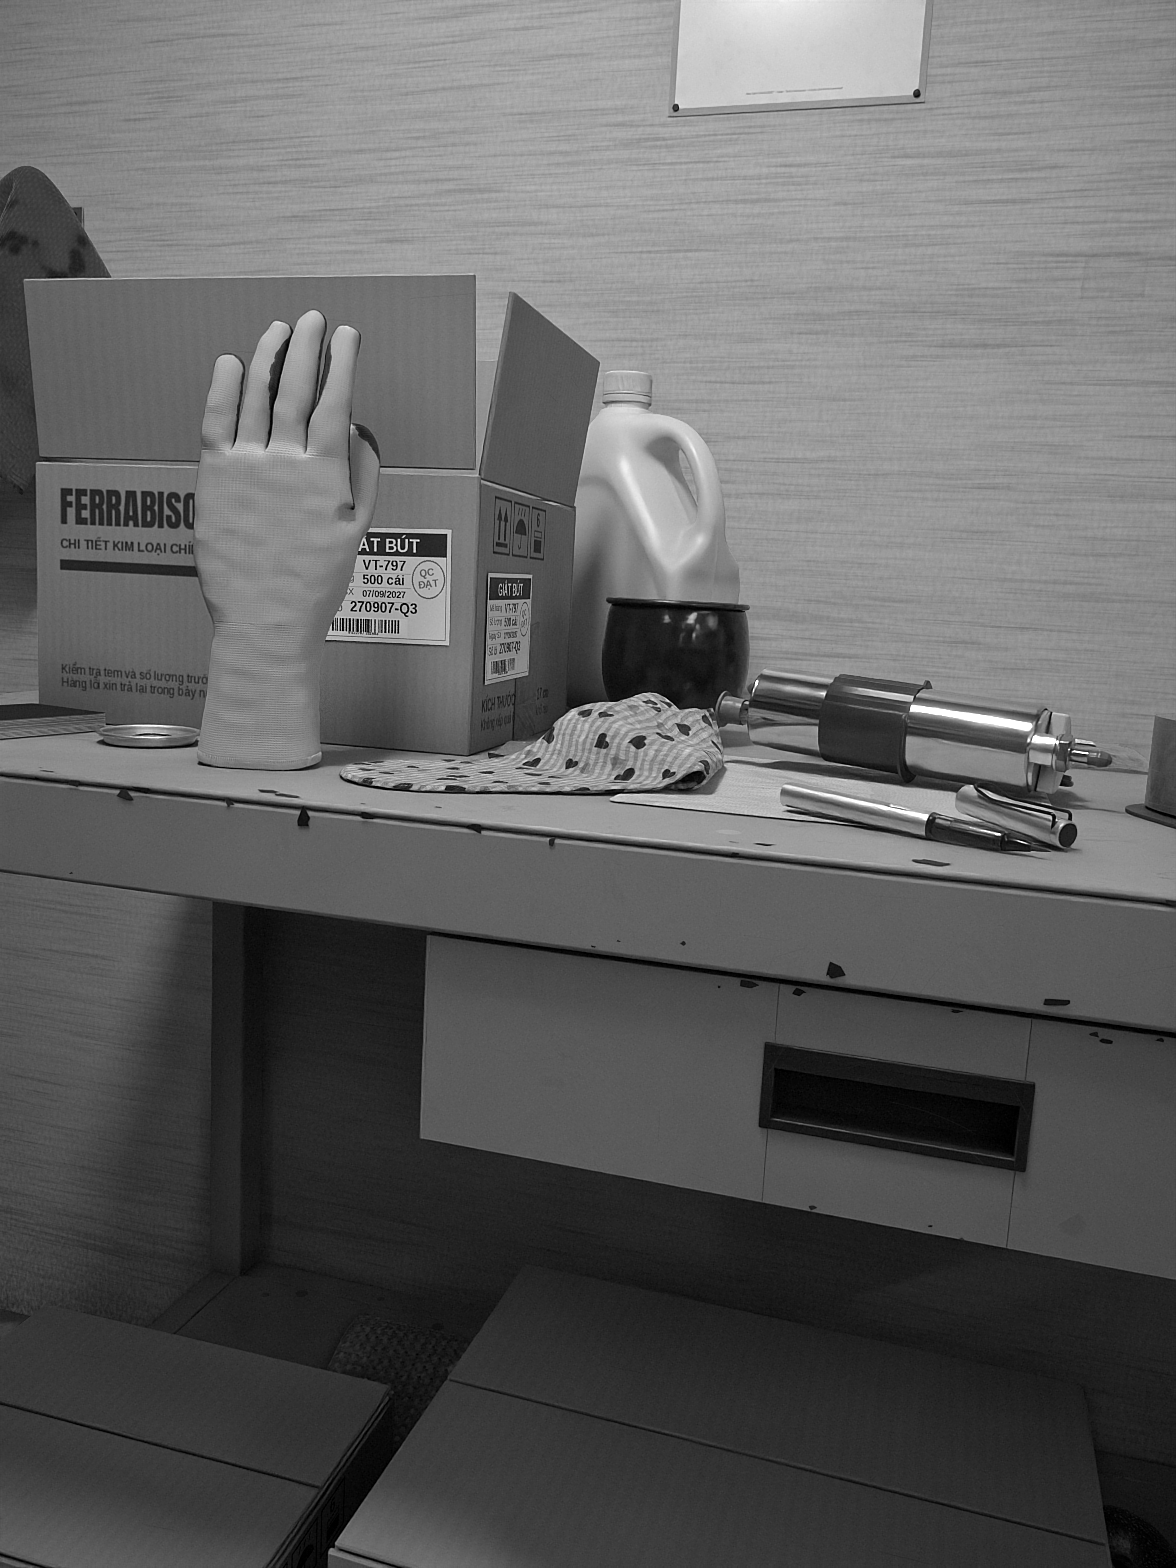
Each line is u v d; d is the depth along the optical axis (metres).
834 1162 0.516
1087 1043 0.481
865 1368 0.819
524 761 0.682
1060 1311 1.132
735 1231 1.214
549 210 1.138
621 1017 0.535
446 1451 0.719
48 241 1.195
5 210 1.191
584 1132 0.547
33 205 1.192
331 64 1.180
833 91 1.054
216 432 0.626
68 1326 0.933
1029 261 1.029
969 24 1.019
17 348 1.198
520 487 0.785
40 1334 0.922
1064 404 1.035
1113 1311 1.119
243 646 0.633
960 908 0.482
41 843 0.604
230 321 0.726
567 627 0.925
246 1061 1.283
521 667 0.818
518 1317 0.856
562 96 1.121
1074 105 1.004
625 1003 0.534
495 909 0.539
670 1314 0.869
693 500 1.019
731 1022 0.521
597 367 0.890
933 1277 1.162
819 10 1.049
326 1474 0.793
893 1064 0.503
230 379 0.627
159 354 0.742
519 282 1.155
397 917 0.553
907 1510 0.691
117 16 1.237
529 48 1.124
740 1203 1.208
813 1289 1.198
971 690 1.085
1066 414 1.035
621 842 0.519
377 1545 0.646
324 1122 1.333
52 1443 0.807
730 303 1.102
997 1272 1.144
